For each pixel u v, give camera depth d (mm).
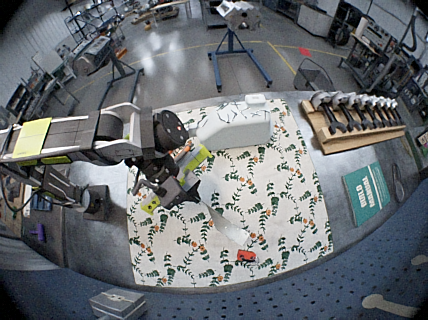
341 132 454
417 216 157
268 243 381
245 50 2047
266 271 347
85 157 149
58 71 2474
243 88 1850
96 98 2099
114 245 389
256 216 416
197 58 2238
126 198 456
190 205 440
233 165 484
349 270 208
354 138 483
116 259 368
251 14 1032
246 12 1010
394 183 384
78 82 2616
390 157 445
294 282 278
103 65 1389
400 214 273
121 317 132
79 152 142
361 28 544
